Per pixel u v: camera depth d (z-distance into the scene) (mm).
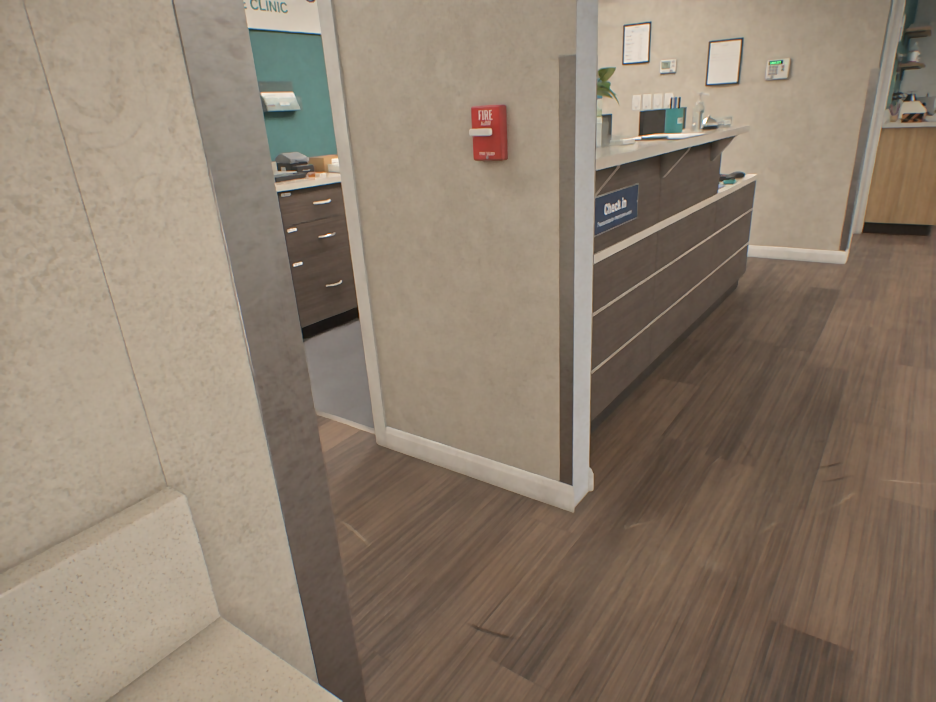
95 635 342
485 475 2115
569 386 1791
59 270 316
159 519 361
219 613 409
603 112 5169
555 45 1470
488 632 1515
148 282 354
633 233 2297
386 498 2069
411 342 2117
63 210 313
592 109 1570
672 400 2627
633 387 2722
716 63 4550
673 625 1504
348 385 2960
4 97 285
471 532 1878
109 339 342
